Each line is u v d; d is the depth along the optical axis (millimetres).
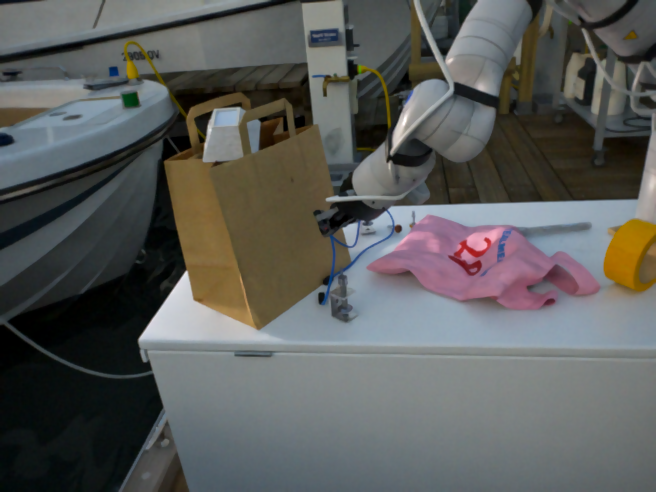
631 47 803
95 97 2530
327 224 819
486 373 829
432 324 860
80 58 4551
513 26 618
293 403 915
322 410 913
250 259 864
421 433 907
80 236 2162
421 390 863
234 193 827
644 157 3037
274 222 891
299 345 852
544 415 853
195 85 3732
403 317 884
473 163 3199
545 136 3524
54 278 2284
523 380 826
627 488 902
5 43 4807
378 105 4034
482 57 608
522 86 3950
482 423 878
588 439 864
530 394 837
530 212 1188
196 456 1014
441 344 816
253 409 935
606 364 791
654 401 811
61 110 2376
